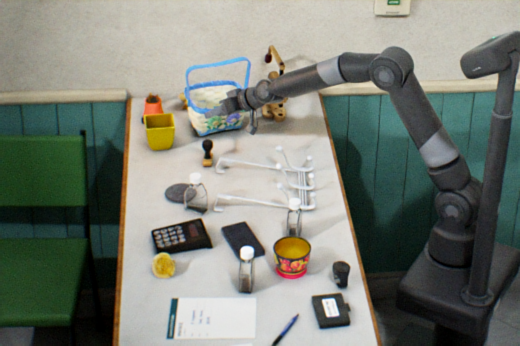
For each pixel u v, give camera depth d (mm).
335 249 2985
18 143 3498
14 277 3451
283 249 2908
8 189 3548
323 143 3445
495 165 2772
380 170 3936
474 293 2974
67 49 3506
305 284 2850
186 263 2890
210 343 2637
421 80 3791
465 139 3934
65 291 3411
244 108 3217
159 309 2728
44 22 3448
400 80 2952
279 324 2711
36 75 3531
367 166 3918
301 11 3584
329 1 3584
